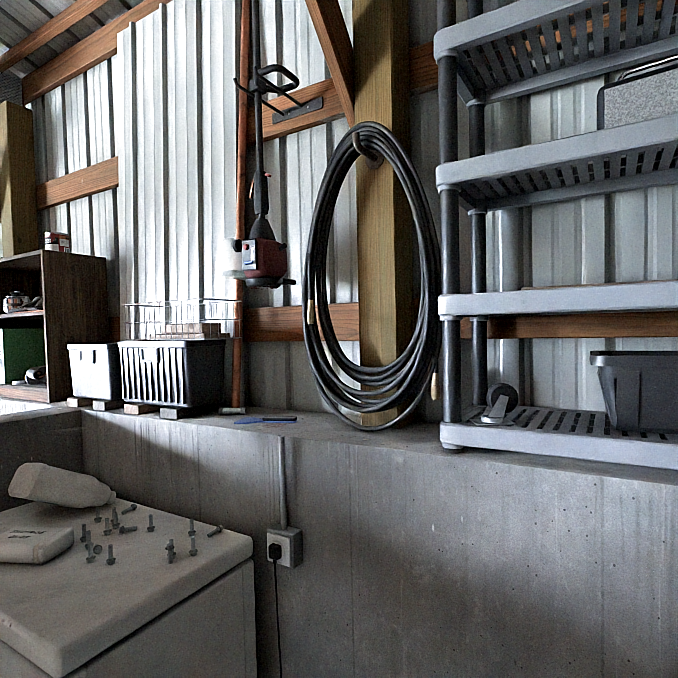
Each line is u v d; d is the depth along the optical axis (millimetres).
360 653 1255
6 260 2287
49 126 2705
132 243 2197
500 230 1397
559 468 983
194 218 1993
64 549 1275
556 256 1321
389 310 1407
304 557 1343
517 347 1385
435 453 1127
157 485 1687
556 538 983
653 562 893
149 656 1048
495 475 1044
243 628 1317
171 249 2075
